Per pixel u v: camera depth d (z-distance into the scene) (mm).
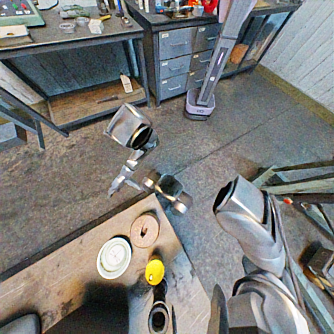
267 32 2012
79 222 1044
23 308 257
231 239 1078
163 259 312
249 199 139
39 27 803
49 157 1282
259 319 108
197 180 1299
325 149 1640
